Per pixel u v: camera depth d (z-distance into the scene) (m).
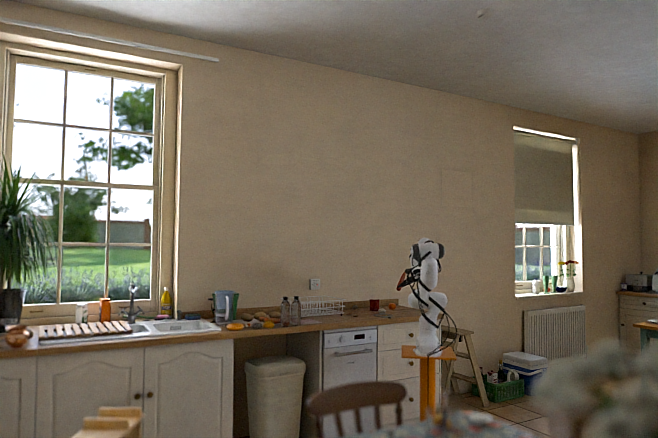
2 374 2.405
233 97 3.666
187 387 2.851
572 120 5.730
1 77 3.061
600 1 2.930
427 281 3.077
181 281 3.424
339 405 1.954
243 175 3.682
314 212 3.971
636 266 6.292
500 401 4.426
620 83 4.422
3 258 2.789
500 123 5.109
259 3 3.004
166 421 2.785
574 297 5.619
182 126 3.469
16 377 2.434
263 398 3.127
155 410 2.758
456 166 4.772
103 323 3.057
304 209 3.927
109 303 3.206
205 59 3.510
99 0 2.971
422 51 3.740
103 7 3.061
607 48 3.635
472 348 4.224
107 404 2.636
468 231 4.818
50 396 2.504
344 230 4.106
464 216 4.799
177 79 3.612
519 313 5.142
